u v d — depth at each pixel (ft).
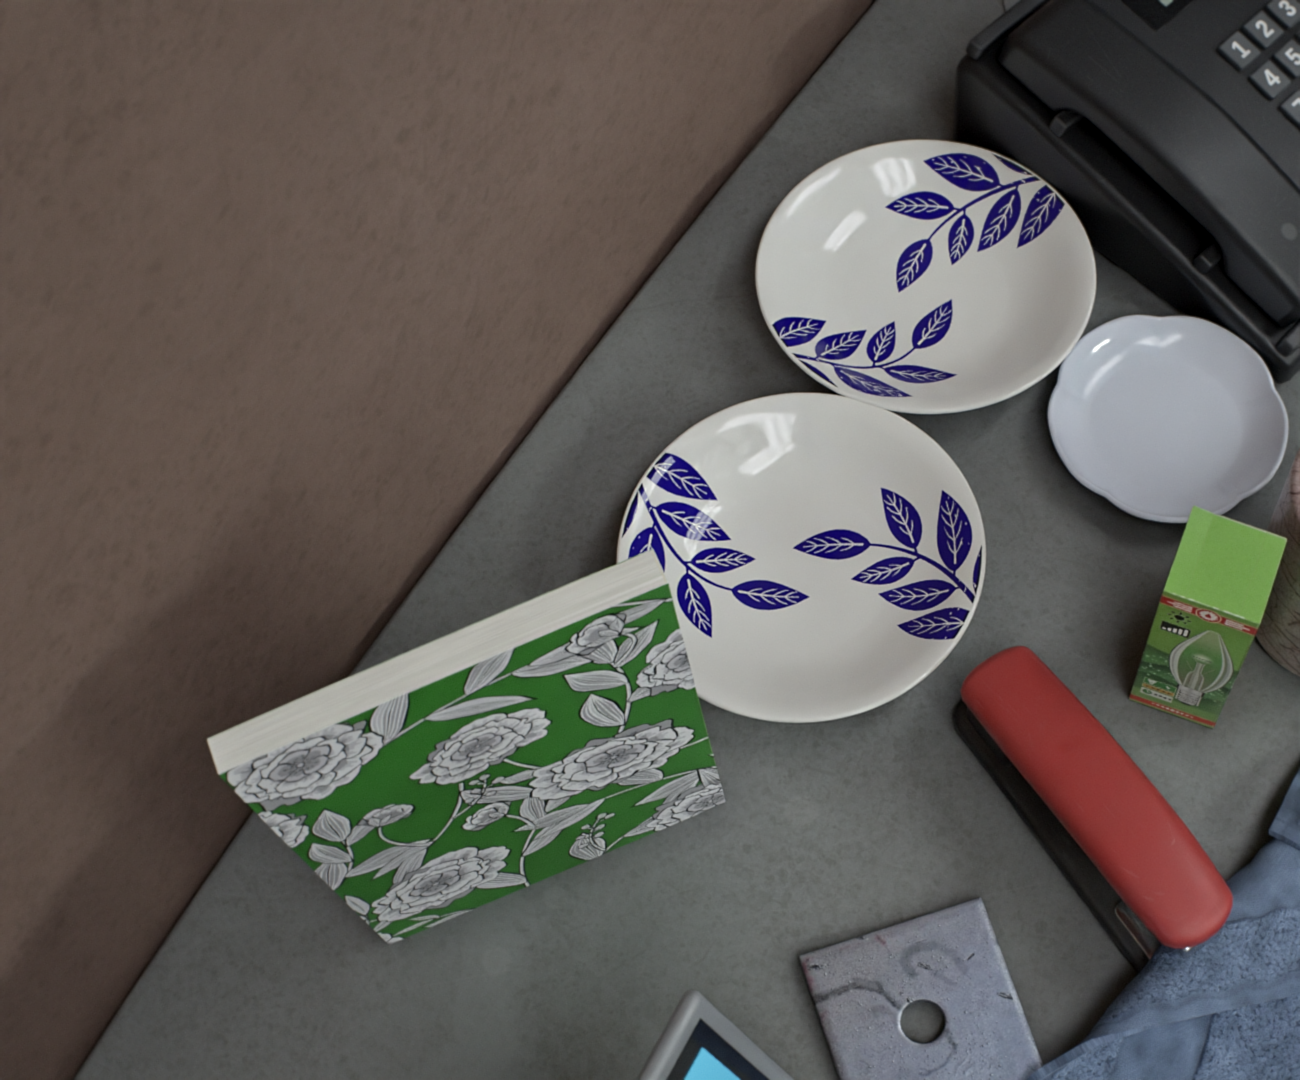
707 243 2.821
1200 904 2.214
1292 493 2.246
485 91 2.146
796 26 2.844
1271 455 2.608
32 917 2.113
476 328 2.442
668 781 2.320
